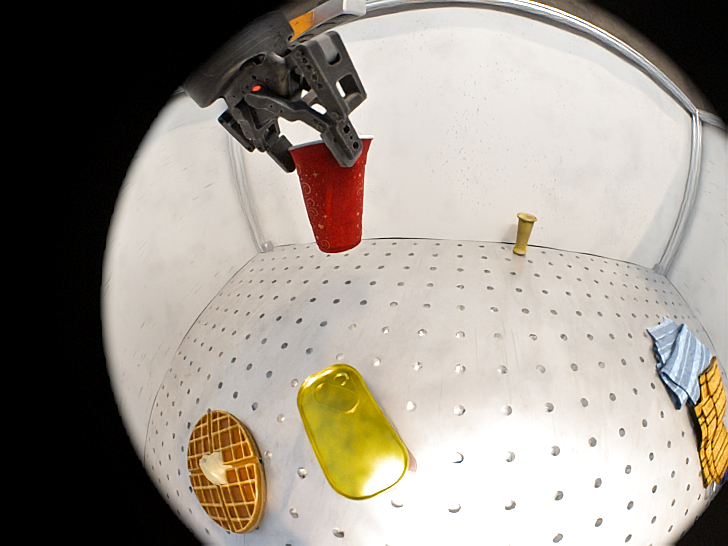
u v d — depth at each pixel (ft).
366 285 1.177
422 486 0.462
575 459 0.473
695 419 0.347
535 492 0.416
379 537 0.314
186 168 0.461
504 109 0.908
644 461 0.360
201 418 0.393
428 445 0.566
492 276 1.241
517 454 0.527
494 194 1.338
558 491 0.417
